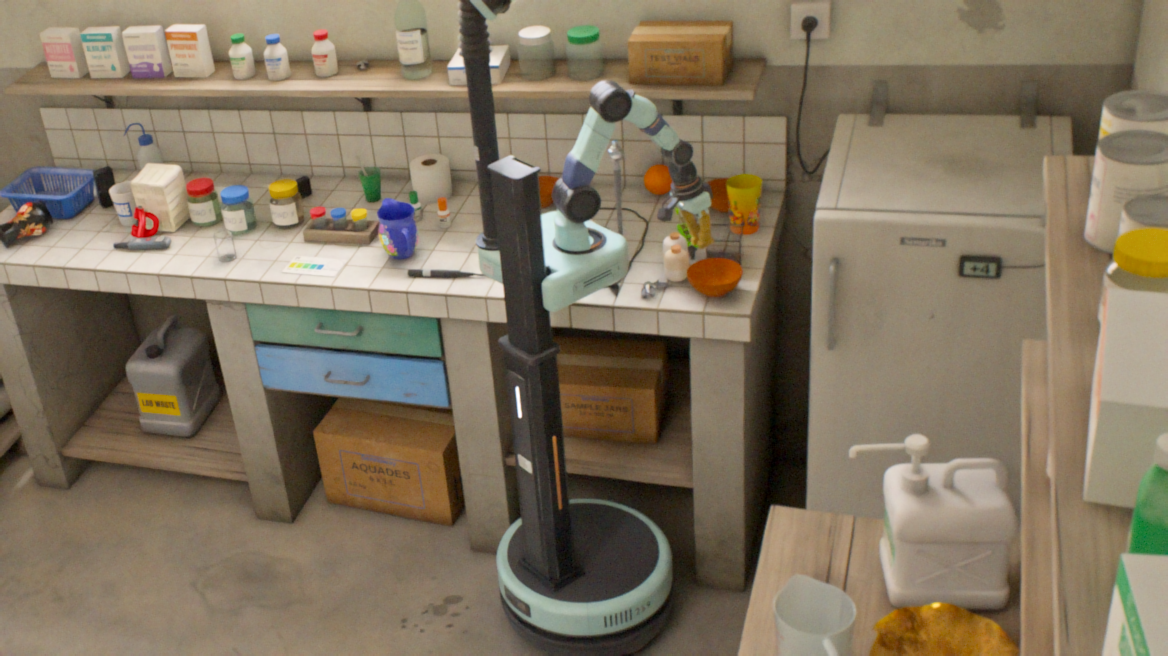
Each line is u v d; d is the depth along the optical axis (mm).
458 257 3441
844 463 3145
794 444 3844
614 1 3374
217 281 3570
